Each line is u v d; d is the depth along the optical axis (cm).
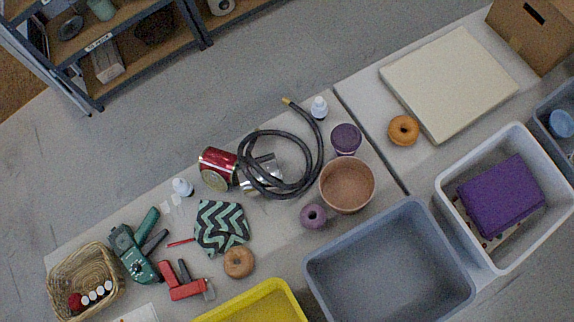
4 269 180.7
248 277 93.3
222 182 98.8
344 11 214.4
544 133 83.9
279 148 105.3
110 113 208.9
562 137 91.4
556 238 151.6
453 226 87.9
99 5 156.5
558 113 94.7
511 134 89.4
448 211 85.2
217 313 79.4
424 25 204.3
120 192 188.8
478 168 95.5
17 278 177.7
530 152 85.9
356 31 207.7
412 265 88.9
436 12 207.2
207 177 100.5
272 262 94.0
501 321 142.8
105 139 202.5
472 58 105.3
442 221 92.2
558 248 149.8
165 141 196.4
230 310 83.6
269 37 213.4
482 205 82.6
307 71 201.1
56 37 170.3
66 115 214.1
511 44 107.9
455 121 98.6
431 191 95.4
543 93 101.4
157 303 93.3
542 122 97.6
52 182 197.3
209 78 207.8
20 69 239.8
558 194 81.9
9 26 127.9
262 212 99.2
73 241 102.7
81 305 91.8
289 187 93.5
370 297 87.5
